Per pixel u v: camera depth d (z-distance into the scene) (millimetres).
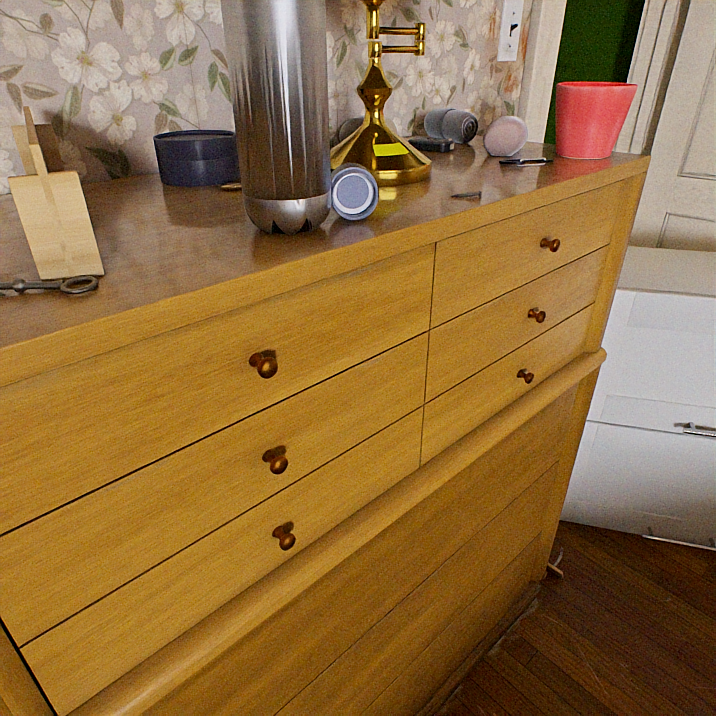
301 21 369
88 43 625
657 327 1224
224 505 464
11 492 330
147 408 375
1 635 362
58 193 337
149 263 395
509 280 661
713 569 1437
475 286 612
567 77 2111
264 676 590
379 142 626
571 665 1215
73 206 345
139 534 412
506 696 1158
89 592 400
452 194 579
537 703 1145
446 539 799
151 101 696
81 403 340
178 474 416
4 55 577
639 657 1230
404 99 996
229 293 368
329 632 656
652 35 1761
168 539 435
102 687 446
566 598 1364
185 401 395
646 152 1896
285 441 488
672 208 1867
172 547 441
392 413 593
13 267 390
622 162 736
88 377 337
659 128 1801
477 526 867
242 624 507
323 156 427
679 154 1792
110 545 397
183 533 443
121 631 437
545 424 907
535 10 1140
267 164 411
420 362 593
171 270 382
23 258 407
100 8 621
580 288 824
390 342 541
